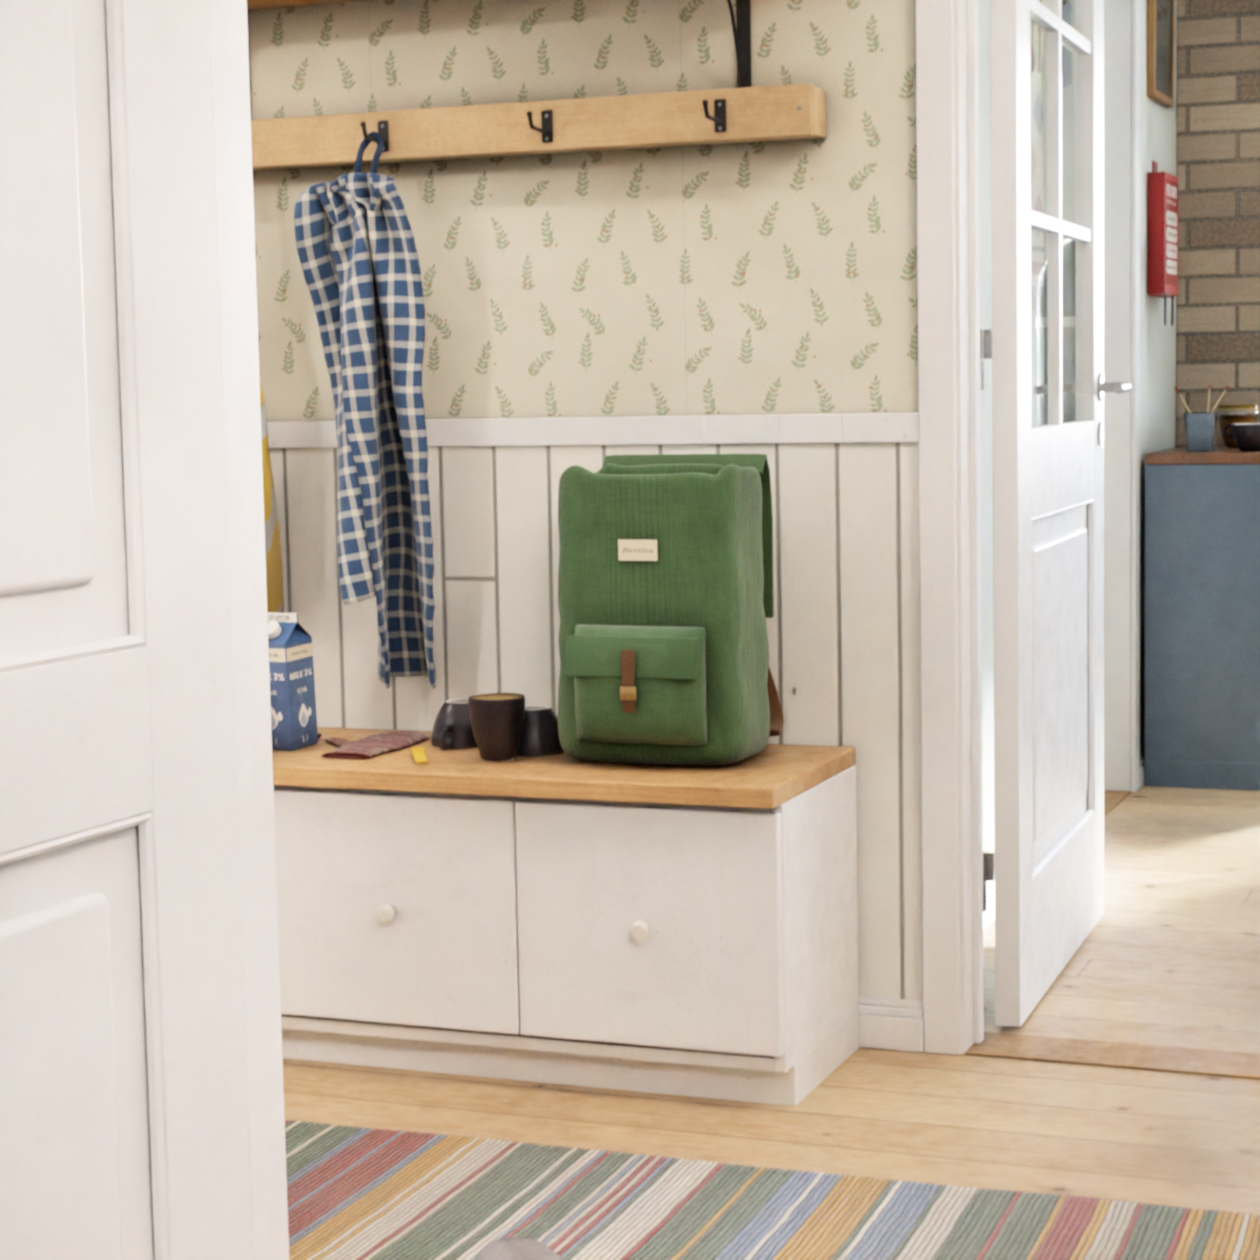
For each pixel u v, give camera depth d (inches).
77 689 66.99
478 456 154.67
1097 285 175.42
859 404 145.25
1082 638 172.41
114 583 69.29
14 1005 65.00
